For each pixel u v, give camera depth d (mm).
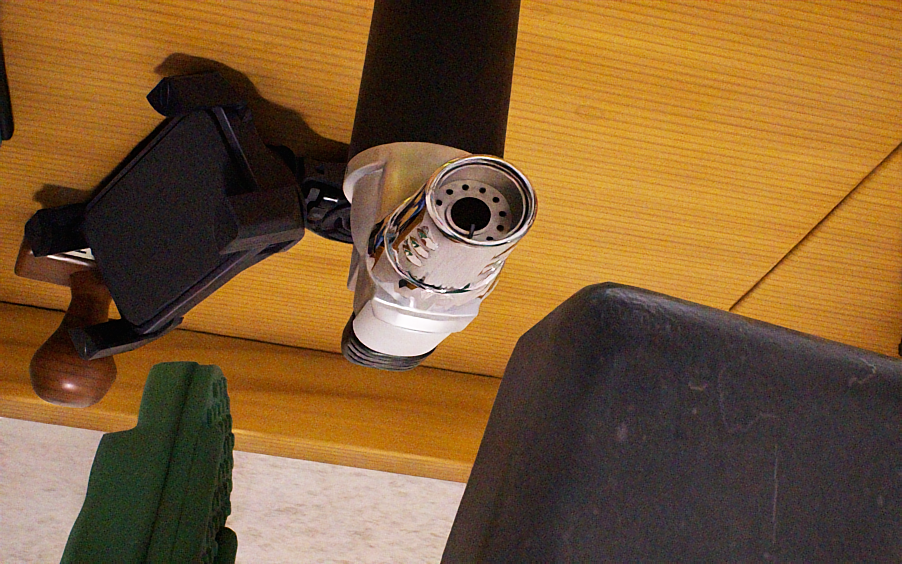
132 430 234
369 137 355
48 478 686
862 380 93
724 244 581
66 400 587
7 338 681
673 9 450
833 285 605
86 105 528
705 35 460
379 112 357
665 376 91
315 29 475
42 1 473
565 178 546
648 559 89
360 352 354
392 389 707
